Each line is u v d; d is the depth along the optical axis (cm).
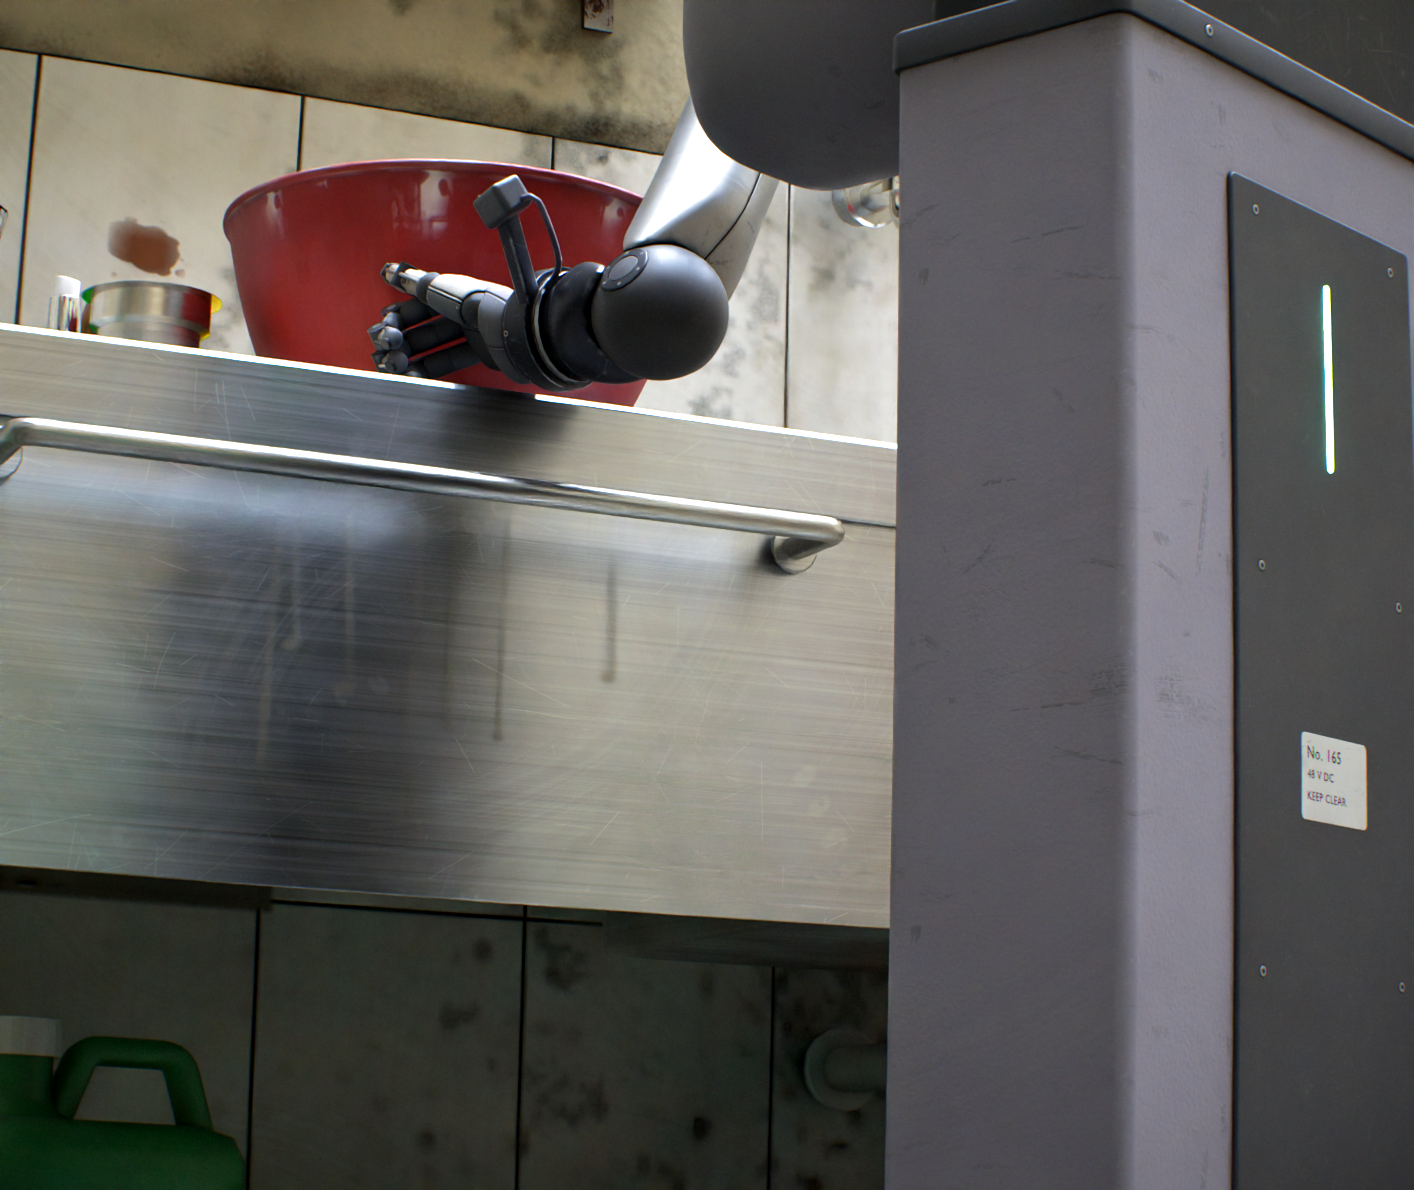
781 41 129.0
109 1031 212.2
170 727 156.1
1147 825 104.7
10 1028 176.6
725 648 169.8
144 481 157.7
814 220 246.5
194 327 180.1
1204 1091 105.5
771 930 192.2
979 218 112.5
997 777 107.9
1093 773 105.2
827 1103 232.3
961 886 108.2
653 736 167.2
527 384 177.7
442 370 173.0
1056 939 105.1
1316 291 116.6
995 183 112.2
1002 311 111.1
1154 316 108.5
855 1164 234.2
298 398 161.3
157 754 155.6
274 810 157.7
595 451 167.9
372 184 175.5
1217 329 111.5
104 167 222.5
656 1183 227.2
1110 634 105.6
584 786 165.0
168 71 225.7
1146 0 110.3
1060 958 104.8
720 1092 230.6
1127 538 106.0
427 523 163.8
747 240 162.6
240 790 157.1
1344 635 115.2
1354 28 124.9
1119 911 103.6
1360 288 119.2
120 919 213.9
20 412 154.9
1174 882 105.5
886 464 175.3
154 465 158.0
